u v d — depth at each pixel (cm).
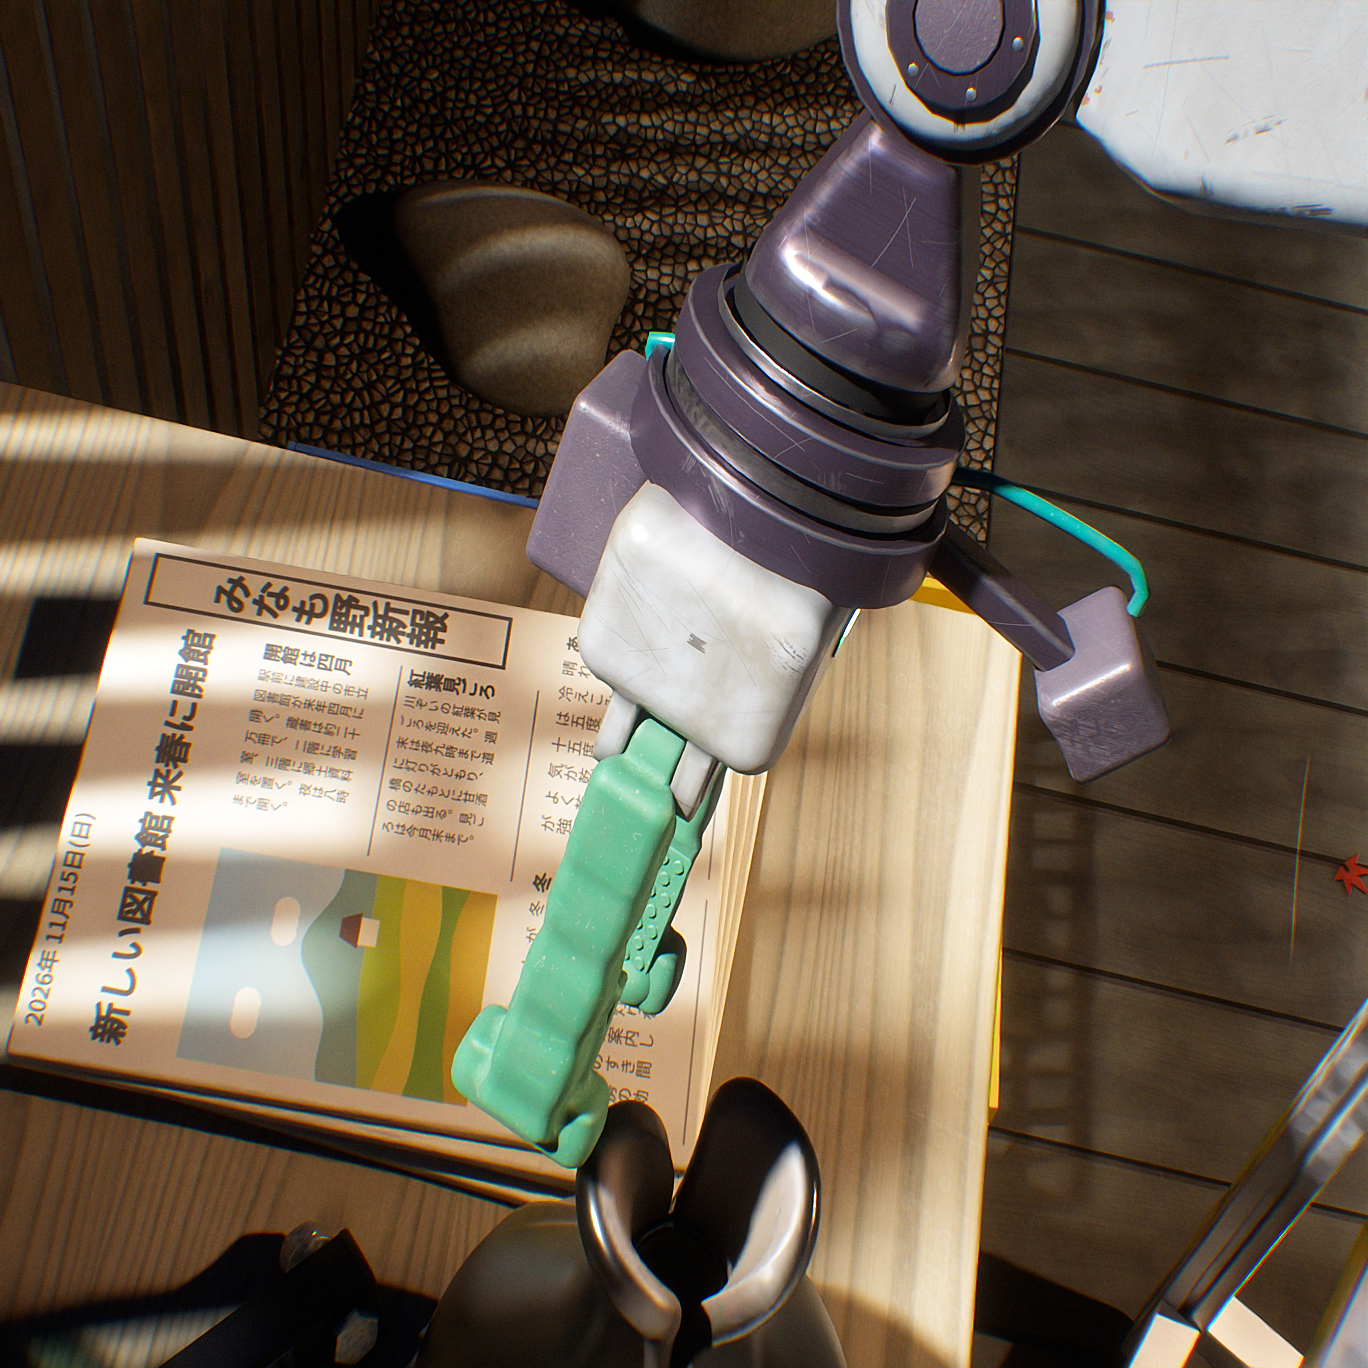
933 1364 81.8
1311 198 38.4
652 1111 54.9
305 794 86.3
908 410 42.1
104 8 136.2
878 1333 82.1
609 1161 52.3
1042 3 37.7
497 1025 48.3
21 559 93.0
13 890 86.0
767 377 41.7
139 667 88.1
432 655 89.9
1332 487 219.9
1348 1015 192.9
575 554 45.2
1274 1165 143.5
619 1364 55.6
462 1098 81.4
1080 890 195.5
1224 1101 187.8
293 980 82.7
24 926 85.4
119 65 141.1
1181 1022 190.7
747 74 236.5
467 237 208.0
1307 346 228.2
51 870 83.7
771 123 233.7
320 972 83.0
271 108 185.6
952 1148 85.8
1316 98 37.7
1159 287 229.5
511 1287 63.0
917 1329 82.3
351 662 89.3
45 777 88.4
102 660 91.2
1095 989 191.2
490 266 207.7
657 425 42.6
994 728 94.9
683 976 84.7
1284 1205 145.6
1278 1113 187.8
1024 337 224.1
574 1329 57.5
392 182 223.6
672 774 43.4
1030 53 38.0
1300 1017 192.3
